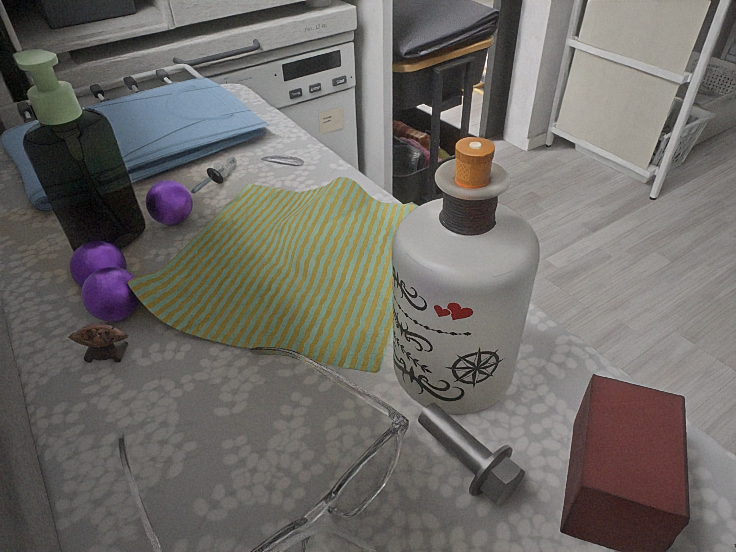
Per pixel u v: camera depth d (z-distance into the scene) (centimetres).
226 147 63.7
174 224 52.7
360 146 134.7
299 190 57.6
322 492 32.5
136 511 31.9
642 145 203.8
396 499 32.0
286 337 41.5
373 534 30.5
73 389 38.7
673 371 149.9
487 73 233.3
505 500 31.8
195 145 60.8
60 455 34.8
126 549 30.2
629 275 179.9
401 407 36.8
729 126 251.8
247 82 104.5
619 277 179.3
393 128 172.4
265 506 31.9
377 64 114.9
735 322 162.9
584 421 31.1
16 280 47.8
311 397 37.6
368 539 30.3
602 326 163.2
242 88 78.2
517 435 35.0
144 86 94.2
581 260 186.3
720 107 232.6
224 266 48.3
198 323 42.9
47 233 53.0
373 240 50.5
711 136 247.0
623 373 38.5
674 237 194.3
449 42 121.8
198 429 36.0
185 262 48.8
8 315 44.6
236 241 51.0
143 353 41.1
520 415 36.1
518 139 244.9
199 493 32.6
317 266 47.0
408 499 32.0
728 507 31.1
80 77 86.7
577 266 184.0
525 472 33.1
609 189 218.7
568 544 29.9
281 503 32.0
